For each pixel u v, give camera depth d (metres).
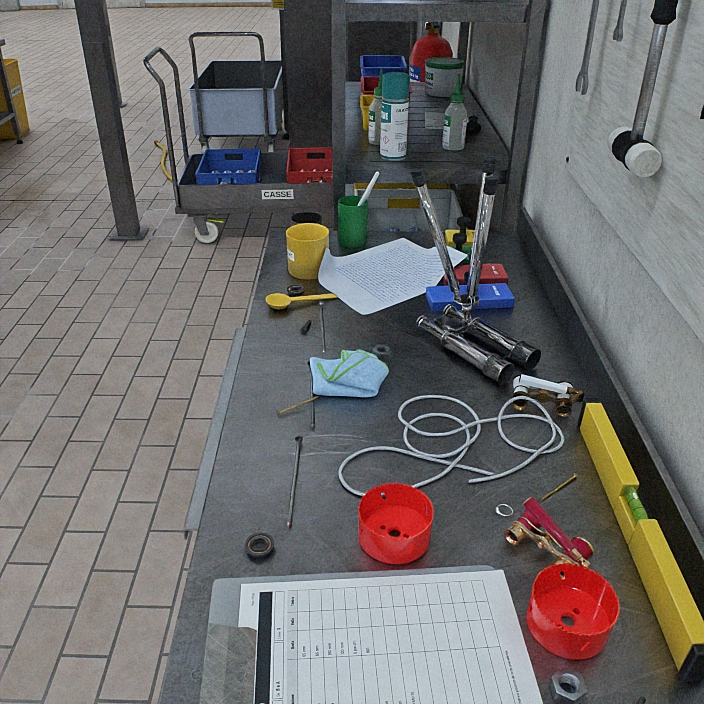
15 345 2.784
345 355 1.085
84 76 7.123
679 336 0.842
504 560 0.785
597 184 1.090
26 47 8.677
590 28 1.037
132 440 2.298
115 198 3.535
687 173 0.792
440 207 2.108
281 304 1.268
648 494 0.851
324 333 1.182
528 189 1.573
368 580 0.757
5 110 5.085
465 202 2.443
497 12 1.414
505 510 0.850
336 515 0.843
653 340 0.916
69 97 6.346
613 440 0.884
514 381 1.041
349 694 0.647
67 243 3.612
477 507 0.854
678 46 0.810
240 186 3.405
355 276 1.361
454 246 1.433
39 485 2.117
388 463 0.920
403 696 0.645
